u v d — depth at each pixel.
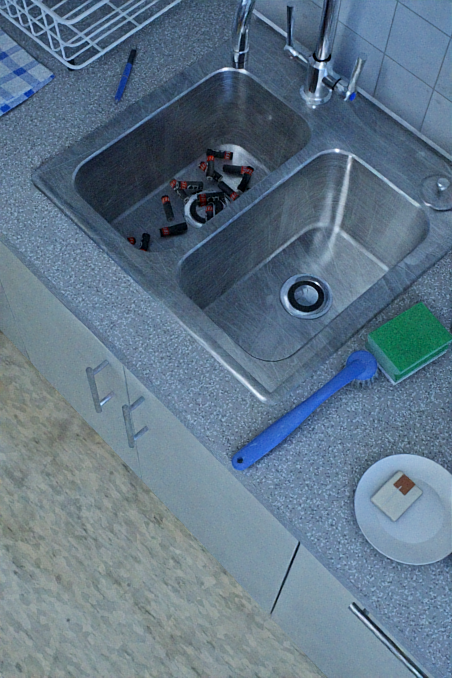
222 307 1.444
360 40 1.371
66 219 1.313
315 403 1.145
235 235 1.355
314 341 1.221
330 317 1.439
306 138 1.432
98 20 1.510
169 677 1.870
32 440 2.116
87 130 1.395
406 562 1.070
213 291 1.425
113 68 1.459
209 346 1.213
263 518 1.348
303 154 1.378
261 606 1.788
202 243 1.298
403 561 1.070
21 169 1.355
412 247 1.389
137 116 1.407
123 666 1.879
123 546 2.000
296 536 1.125
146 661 1.884
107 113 1.412
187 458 1.476
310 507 1.112
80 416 2.148
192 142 1.541
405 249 1.414
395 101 1.398
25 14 1.514
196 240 1.297
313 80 1.386
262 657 1.893
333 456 1.145
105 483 2.069
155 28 1.504
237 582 1.967
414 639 1.039
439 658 1.029
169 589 1.957
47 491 2.057
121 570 1.974
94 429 1.964
